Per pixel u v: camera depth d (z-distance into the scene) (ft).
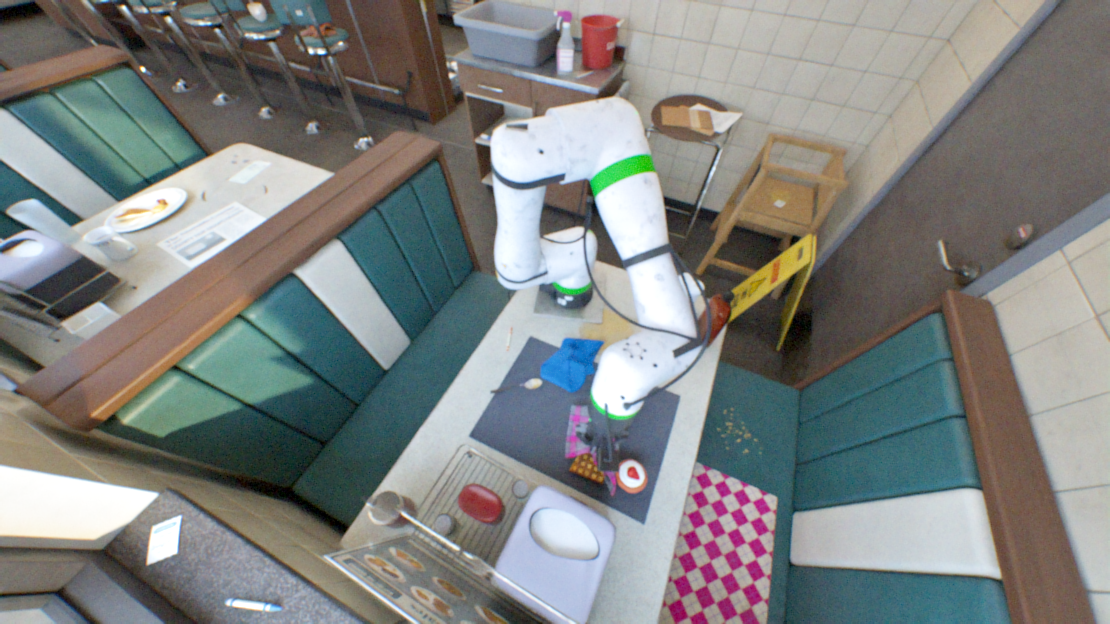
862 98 5.802
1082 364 2.090
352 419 4.053
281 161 5.333
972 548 1.992
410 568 2.010
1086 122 2.660
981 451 2.115
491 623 1.887
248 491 3.294
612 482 2.788
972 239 3.275
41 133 4.718
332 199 3.292
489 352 3.512
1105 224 2.251
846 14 5.190
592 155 1.998
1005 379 2.358
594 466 2.861
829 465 3.343
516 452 2.959
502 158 1.890
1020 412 2.224
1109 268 2.142
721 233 6.769
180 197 4.680
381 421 4.048
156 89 5.493
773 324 6.874
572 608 1.861
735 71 6.229
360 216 3.282
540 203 2.292
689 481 2.867
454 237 4.714
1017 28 3.711
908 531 2.374
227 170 5.166
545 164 1.954
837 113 6.077
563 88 6.192
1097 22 2.888
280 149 9.986
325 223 3.081
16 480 1.567
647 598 2.424
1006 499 1.927
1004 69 3.720
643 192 2.017
